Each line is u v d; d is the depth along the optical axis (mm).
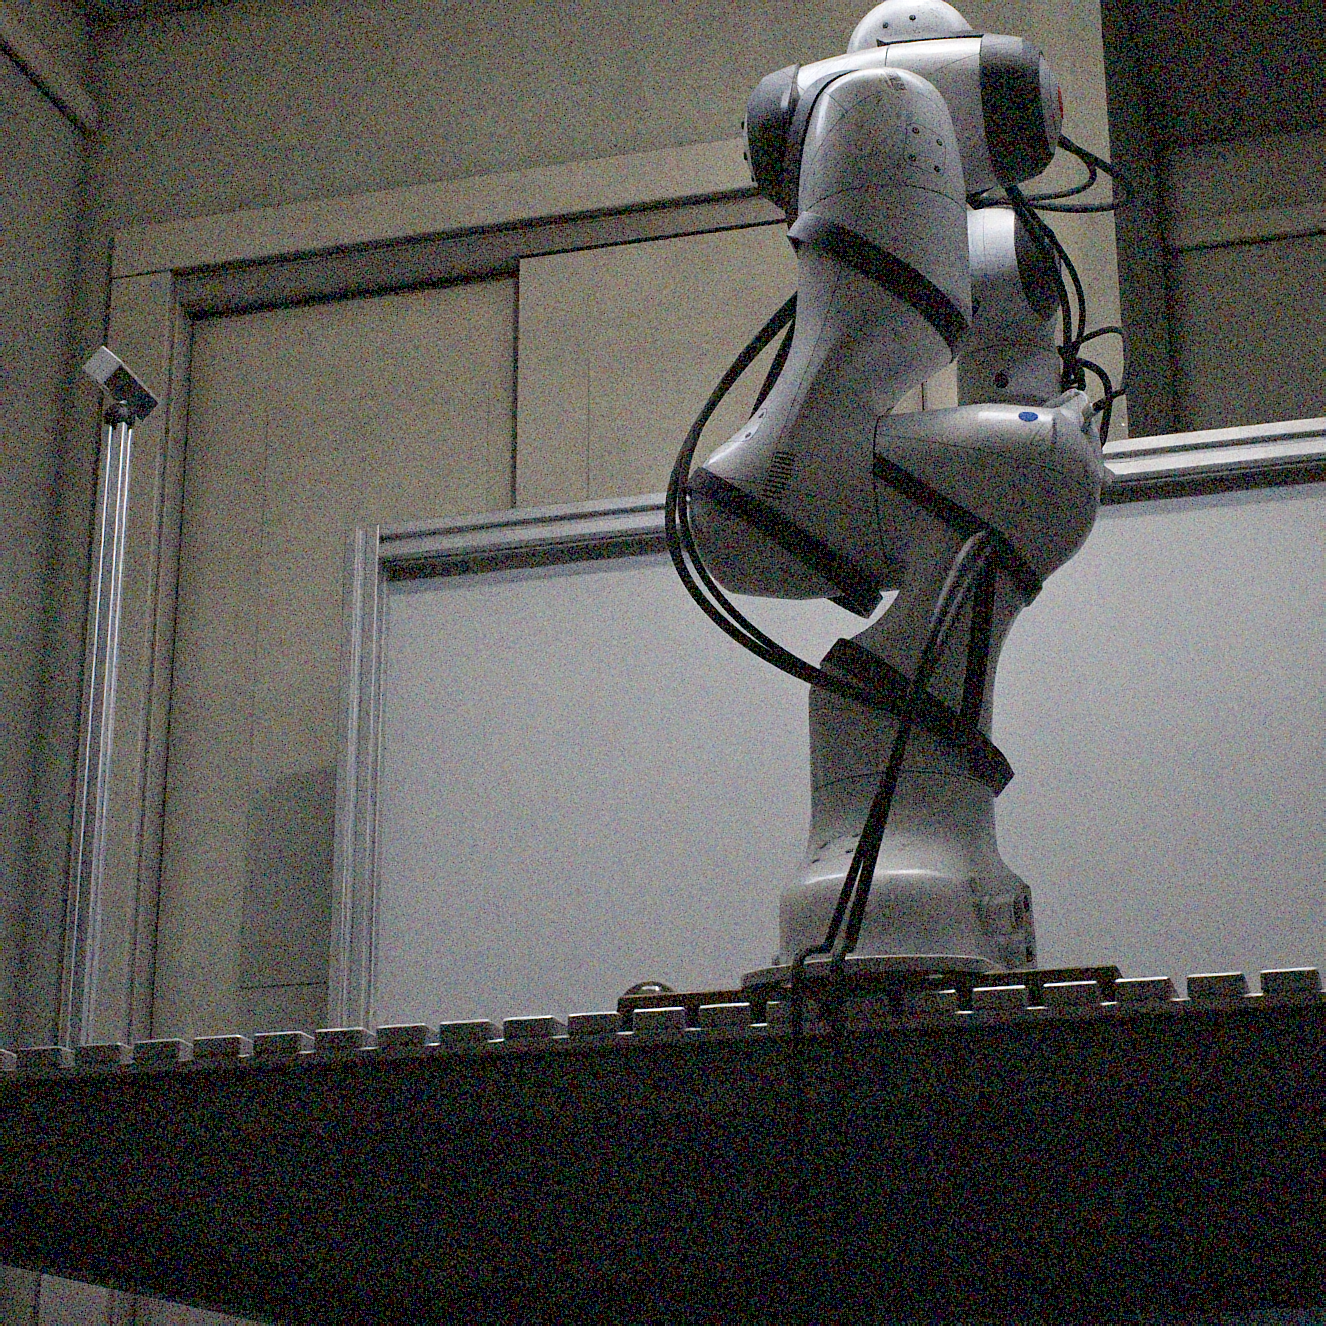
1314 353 3776
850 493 1642
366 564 2947
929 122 1732
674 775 2813
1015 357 2264
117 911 3160
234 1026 3139
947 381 3088
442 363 3349
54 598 3344
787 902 1502
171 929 3201
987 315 2226
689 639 2857
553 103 3377
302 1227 2176
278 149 3469
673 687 2845
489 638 2922
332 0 3521
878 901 1476
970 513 1611
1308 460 2717
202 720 3280
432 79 3438
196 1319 3036
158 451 3351
